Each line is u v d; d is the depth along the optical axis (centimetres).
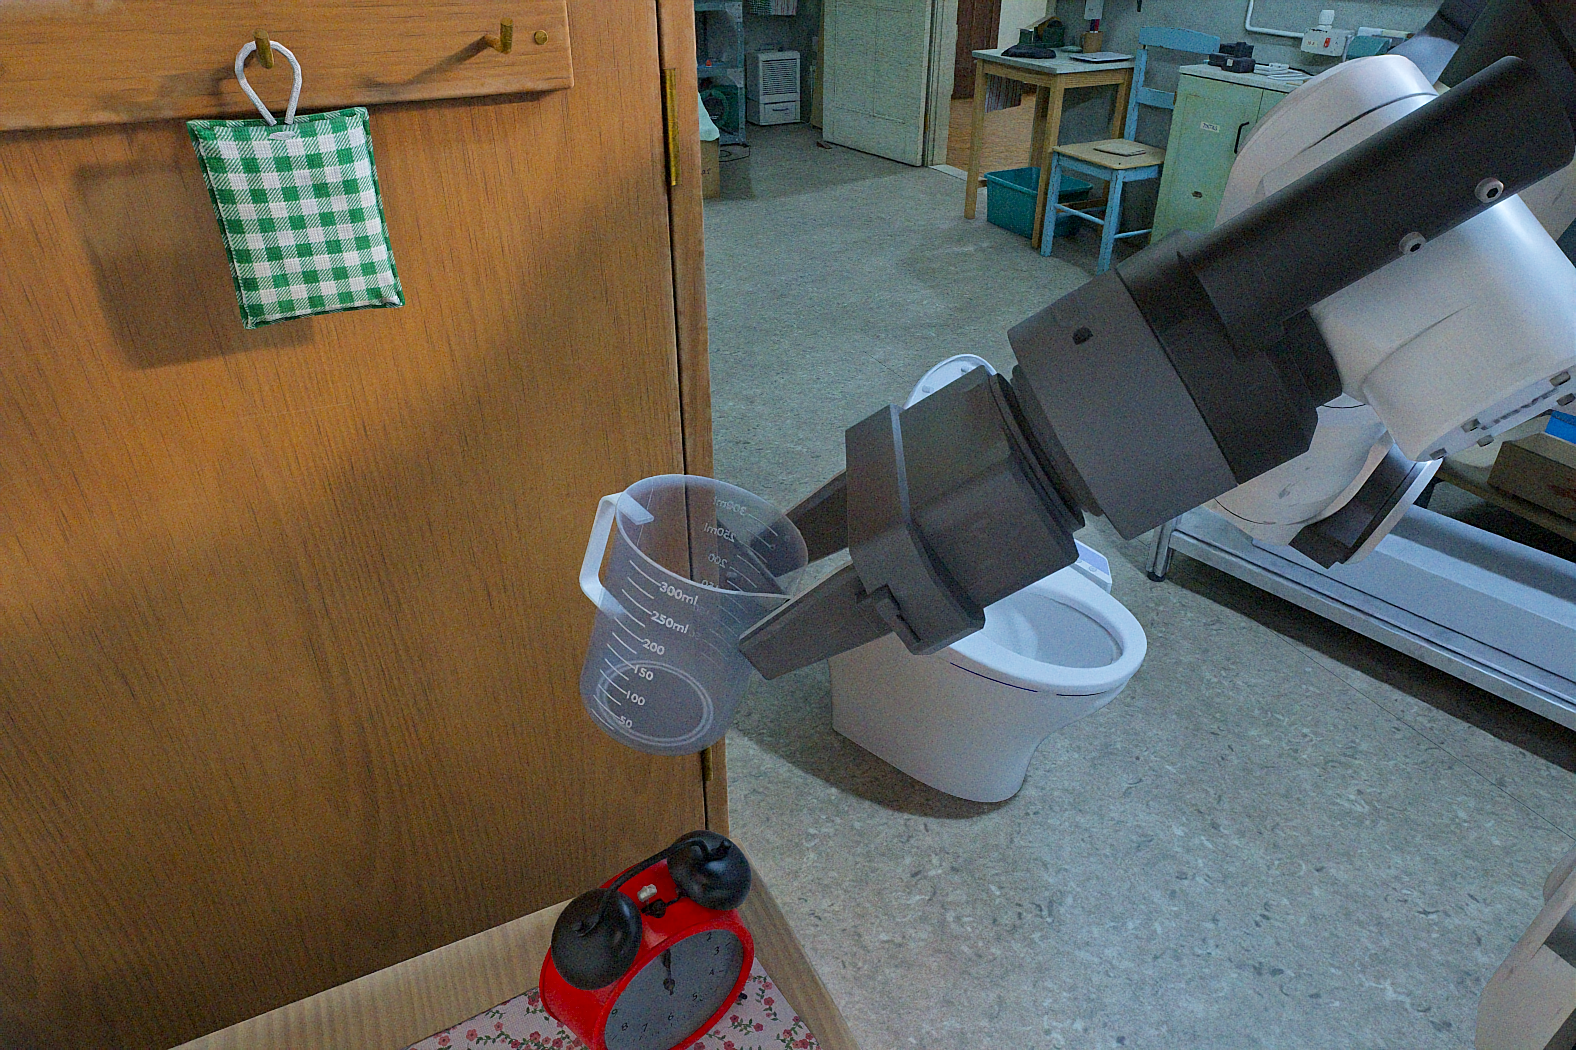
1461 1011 147.4
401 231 53.4
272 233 46.7
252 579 58.5
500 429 60.8
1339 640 220.0
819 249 459.3
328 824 68.5
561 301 58.8
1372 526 53.2
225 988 71.0
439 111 51.5
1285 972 152.8
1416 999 149.0
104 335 49.7
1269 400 32.2
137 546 54.9
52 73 43.4
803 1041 59.1
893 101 592.7
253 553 57.8
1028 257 448.5
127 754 60.1
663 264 60.5
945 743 176.2
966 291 411.0
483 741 70.9
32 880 61.1
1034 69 431.5
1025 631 179.0
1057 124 433.8
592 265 58.7
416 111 51.1
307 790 66.5
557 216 56.5
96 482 52.6
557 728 73.2
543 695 71.3
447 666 66.8
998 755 172.9
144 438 52.6
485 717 70.0
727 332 373.8
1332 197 28.7
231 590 58.2
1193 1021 146.2
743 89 629.4
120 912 64.7
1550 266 30.0
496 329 57.9
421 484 60.3
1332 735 195.4
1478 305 29.9
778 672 39.4
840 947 156.6
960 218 501.7
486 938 65.2
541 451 62.7
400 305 51.8
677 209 59.5
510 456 61.9
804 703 203.5
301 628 61.2
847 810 179.9
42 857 60.7
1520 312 29.5
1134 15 434.5
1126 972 152.9
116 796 61.0
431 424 58.9
